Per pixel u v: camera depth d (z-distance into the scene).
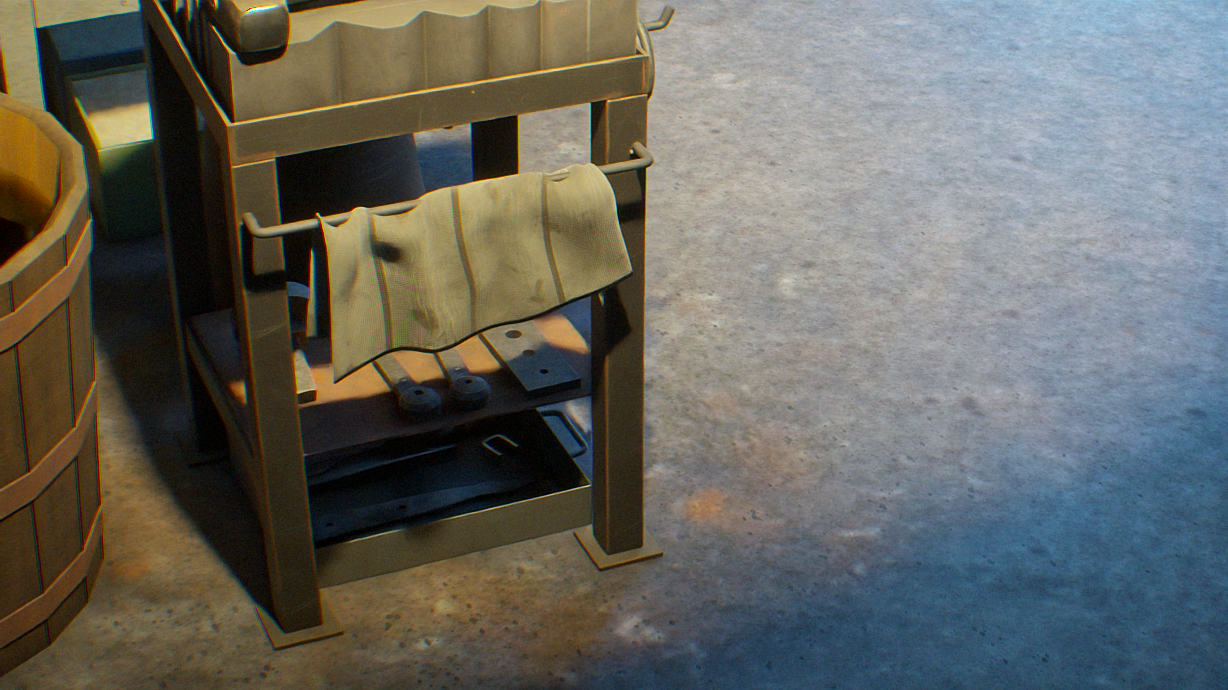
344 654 2.091
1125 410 2.564
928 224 2.915
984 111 3.220
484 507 2.312
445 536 2.217
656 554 2.261
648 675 2.104
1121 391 2.598
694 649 2.143
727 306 2.702
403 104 1.863
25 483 1.925
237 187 1.825
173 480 2.309
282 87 1.807
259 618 2.126
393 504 2.292
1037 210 2.970
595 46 1.937
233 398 2.126
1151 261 2.872
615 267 2.010
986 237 2.896
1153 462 2.476
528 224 1.933
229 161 1.812
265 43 1.766
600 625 2.163
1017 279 2.807
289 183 2.395
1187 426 2.544
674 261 2.787
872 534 2.326
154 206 2.735
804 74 3.287
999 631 2.200
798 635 2.173
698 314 2.681
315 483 2.299
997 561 2.300
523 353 2.220
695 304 2.701
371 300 1.898
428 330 1.922
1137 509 2.396
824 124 3.148
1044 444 2.493
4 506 1.913
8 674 2.015
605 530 2.237
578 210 1.937
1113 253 2.883
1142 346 2.689
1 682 2.004
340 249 1.831
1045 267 2.839
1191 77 3.376
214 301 2.257
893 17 3.492
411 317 1.917
